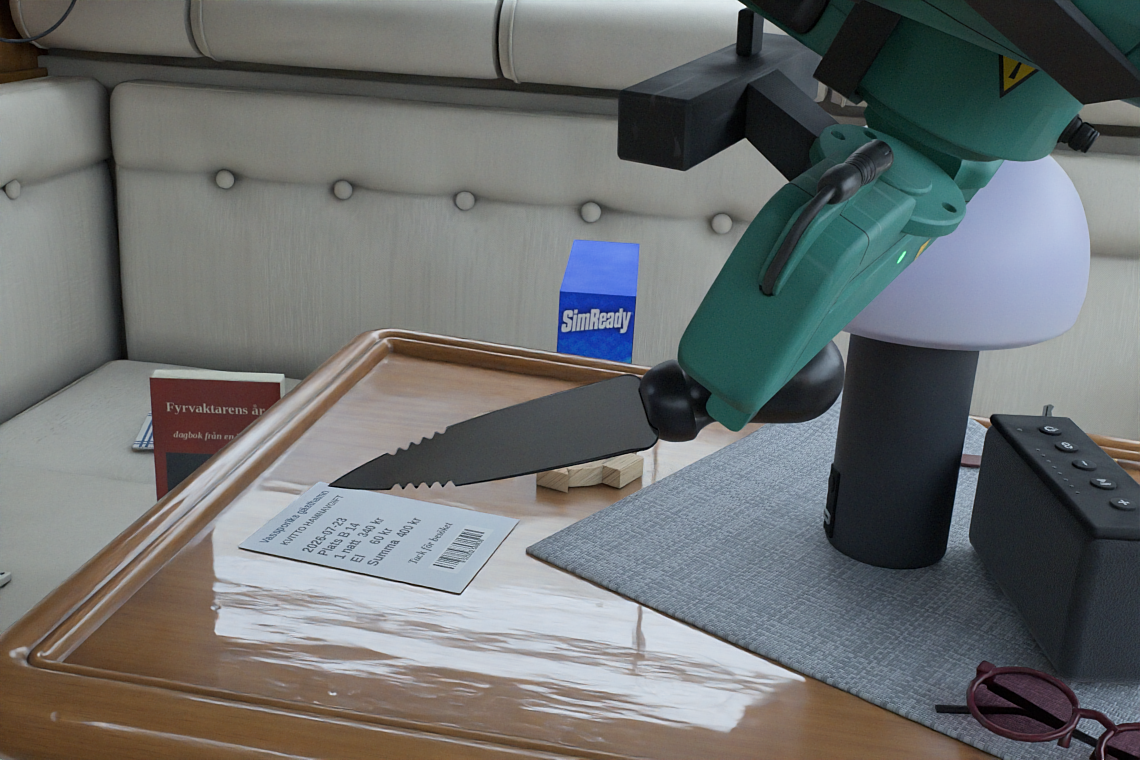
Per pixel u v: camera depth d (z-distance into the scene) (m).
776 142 0.478
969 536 0.805
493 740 0.580
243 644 0.666
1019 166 0.681
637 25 1.573
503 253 1.717
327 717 0.584
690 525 0.824
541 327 1.733
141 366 1.815
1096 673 0.657
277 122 1.721
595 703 0.631
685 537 0.807
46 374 1.732
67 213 1.744
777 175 1.613
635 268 1.239
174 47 1.717
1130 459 0.958
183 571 0.737
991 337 0.678
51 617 0.656
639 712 0.625
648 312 1.700
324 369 1.038
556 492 0.867
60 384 1.776
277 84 1.783
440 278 1.741
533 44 1.602
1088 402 1.618
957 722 0.626
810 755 0.599
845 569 0.777
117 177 1.816
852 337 0.769
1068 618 0.653
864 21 0.407
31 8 1.719
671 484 0.884
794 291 0.403
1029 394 1.632
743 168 1.618
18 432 1.562
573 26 1.586
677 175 1.637
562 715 0.620
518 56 1.614
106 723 0.585
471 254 1.726
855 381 0.766
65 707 0.590
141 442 1.530
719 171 1.626
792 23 0.435
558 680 0.649
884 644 0.695
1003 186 0.671
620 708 0.628
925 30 0.402
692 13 1.568
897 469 0.758
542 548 0.782
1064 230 0.681
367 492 0.850
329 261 1.765
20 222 1.648
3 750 0.599
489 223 1.716
